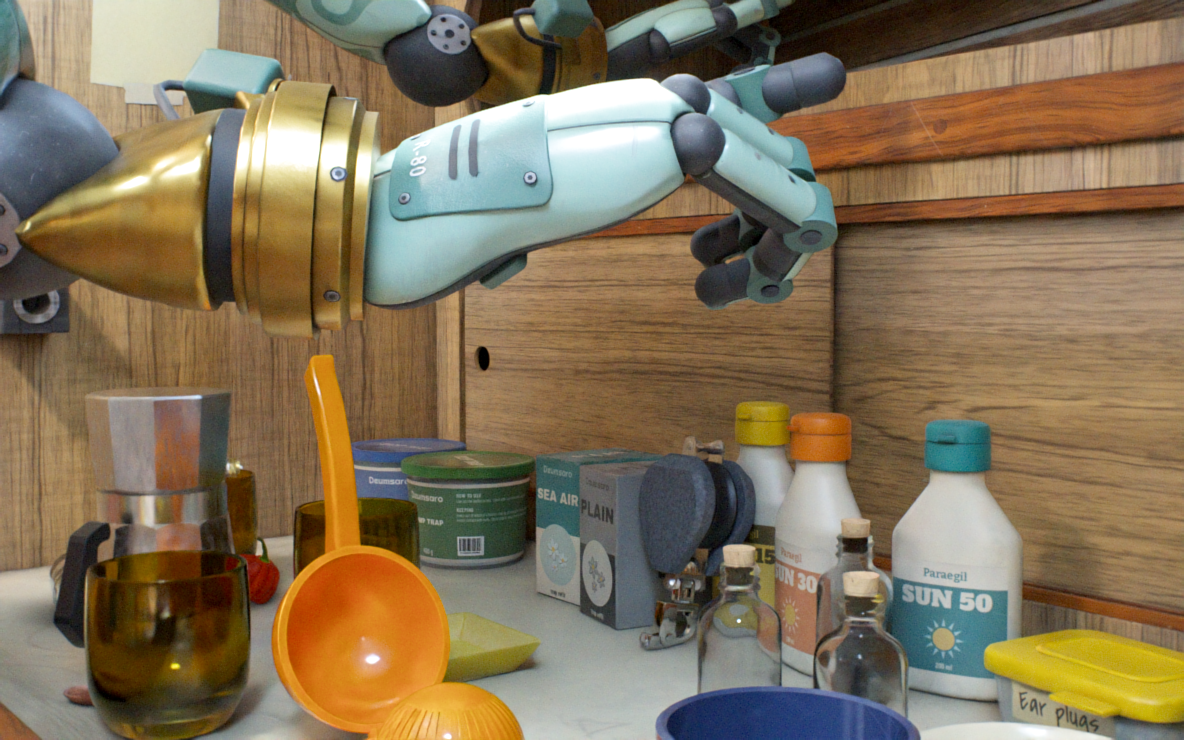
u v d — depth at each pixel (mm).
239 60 387
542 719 671
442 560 1033
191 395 768
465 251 313
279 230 295
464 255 313
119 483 763
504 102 728
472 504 1023
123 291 309
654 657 784
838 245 886
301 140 298
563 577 924
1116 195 713
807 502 745
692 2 749
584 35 708
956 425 700
